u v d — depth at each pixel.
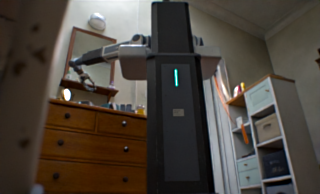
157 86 1.049
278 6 3.712
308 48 3.527
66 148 1.422
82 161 1.439
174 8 1.295
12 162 0.102
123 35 2.628
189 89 1.047
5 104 0.103
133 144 1.658
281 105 2.223
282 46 3.966
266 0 3.600
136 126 1.728
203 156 0.921
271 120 2.267
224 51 3.496
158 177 0.879
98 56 1.609
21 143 0.105
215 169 2.895
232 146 2.732
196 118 0.991
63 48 2.192
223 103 2.984
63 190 1.321
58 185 1.319
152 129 0.977
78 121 1.527
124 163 1.569
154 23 1.258
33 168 0.112
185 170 0.893
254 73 3.679
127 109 1.808
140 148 1.673
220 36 3.606
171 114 0.991
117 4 2.775
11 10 0.744
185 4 1.325
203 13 3.628
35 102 0.109
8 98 0.104
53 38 0.116
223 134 2.921
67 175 1.364
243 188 2.490
